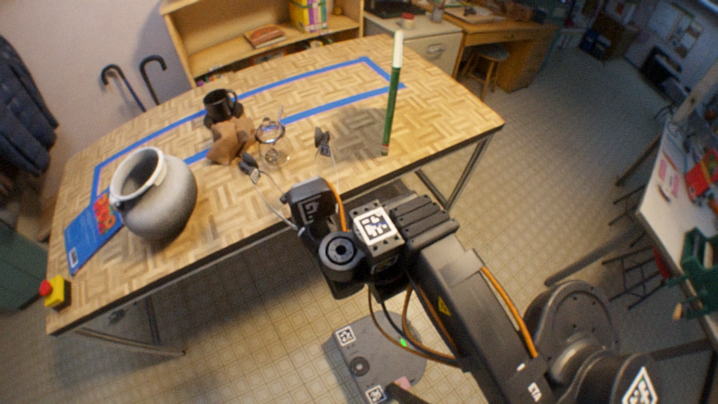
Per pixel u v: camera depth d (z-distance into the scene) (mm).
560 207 1478
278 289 1215
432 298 243
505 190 1541
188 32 1000
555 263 1273
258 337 1089
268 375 1000
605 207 1484
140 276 478
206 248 522
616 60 3564
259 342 1077
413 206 263
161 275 484
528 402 161
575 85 2449
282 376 1002
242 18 1105
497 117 768
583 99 2283
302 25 1125
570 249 1316
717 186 678
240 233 543
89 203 579
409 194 277
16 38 407
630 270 1163
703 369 680
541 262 1280
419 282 260
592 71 2839
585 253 1298
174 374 954
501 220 1425
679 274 454
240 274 1247
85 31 653
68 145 944
